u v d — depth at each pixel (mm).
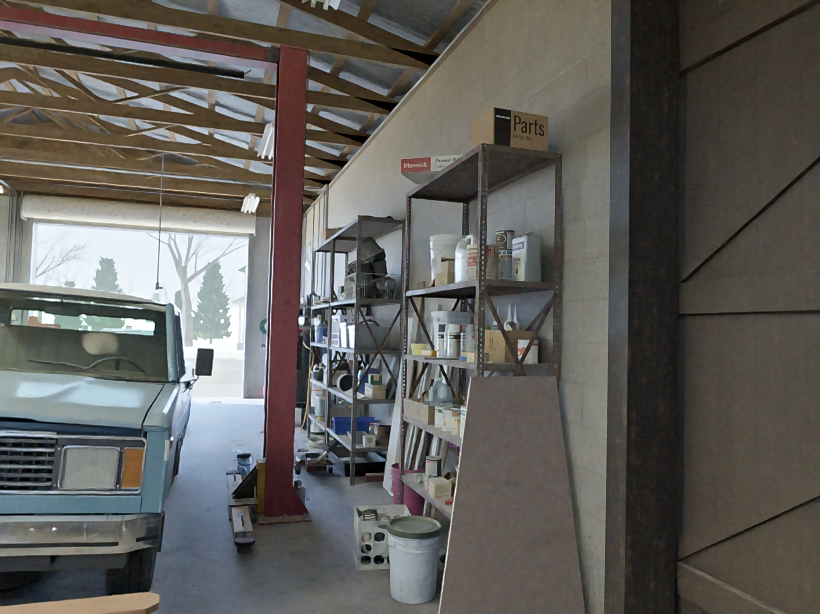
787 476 2239
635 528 2618
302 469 6007
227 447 7002
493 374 3882
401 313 5627
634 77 2691
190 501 4804
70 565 2450
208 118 7062
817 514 2122
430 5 4841
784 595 2229
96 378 3620
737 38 2483
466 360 3272
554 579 2781
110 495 2507
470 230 4313
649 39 2725
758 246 2399
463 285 3185
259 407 10586
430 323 5016
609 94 2839
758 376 2376
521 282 3074
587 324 2940
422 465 4696
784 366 2270
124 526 2459
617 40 2776
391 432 5436
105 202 10851
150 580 3016
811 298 2136
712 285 2565
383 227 6045
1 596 3037
